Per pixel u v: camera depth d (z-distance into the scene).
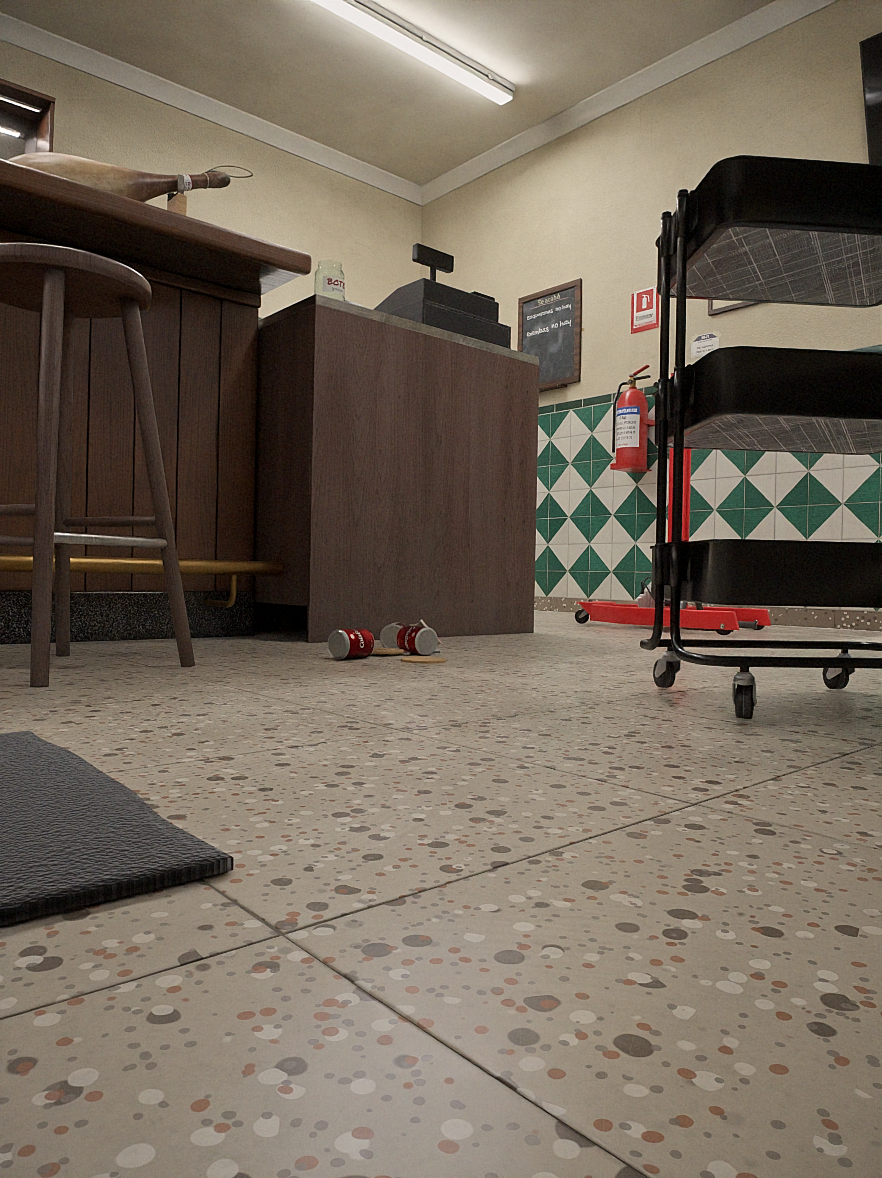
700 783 0.761
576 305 4.455
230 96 4.375
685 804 0.690
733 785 0.756
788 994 0.370
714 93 3.841
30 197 1.759
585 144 4.436
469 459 2.576
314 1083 0.299
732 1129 0.276
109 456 2.123
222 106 4.445
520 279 4.803
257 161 4.671
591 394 4.402
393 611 2.389
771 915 0.460
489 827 0.617
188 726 0.988
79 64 3.980
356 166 5.076
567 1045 0.328
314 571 2.206
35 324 1.993
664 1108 0.288
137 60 4.057
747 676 1.084
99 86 4.067
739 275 1.280
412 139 4.798
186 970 0.382
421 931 0.433
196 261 2.128
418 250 2.577
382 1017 0.346
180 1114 0.278
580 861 0.546
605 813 0.659
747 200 1.082
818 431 1.209
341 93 4.337
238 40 3.896
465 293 2.682
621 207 4.254
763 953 0.412
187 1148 0.262
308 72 4.152
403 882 0.502
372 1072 0.306
